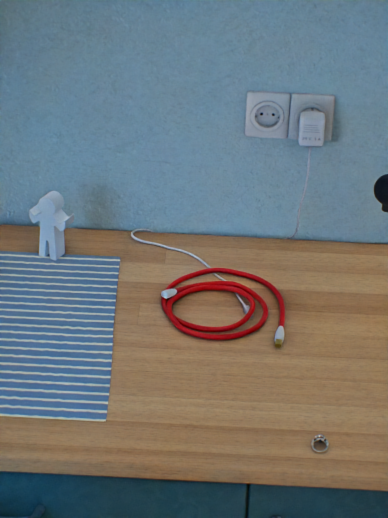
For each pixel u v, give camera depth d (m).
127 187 2.590
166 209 2.609
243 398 2.207
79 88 2.503
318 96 2.489
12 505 2.125
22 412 2.155
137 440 2.112
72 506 2.122
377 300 2.452
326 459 2.093
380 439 2.137
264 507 2.113
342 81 2.483
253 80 2.487
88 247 2.559
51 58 2.478
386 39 2.445
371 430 2.154
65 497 2.115
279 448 2.110
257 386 2.234
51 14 2.441
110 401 2.188
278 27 2.440
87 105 2.517
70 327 2.346
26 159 2.570
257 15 2.431
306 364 2.288
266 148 2.547
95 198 2.603
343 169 2.562
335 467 2.079
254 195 2.591
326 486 2.077
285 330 2.366
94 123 2.533
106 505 2.120
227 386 2.231
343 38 2.446
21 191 2.600
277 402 2.202
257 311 2.409
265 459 2.087
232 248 2.576
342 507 2.109
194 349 2.310
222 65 2.475
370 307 2.433
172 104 2.512
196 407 2.184
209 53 2.466
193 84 2.493
